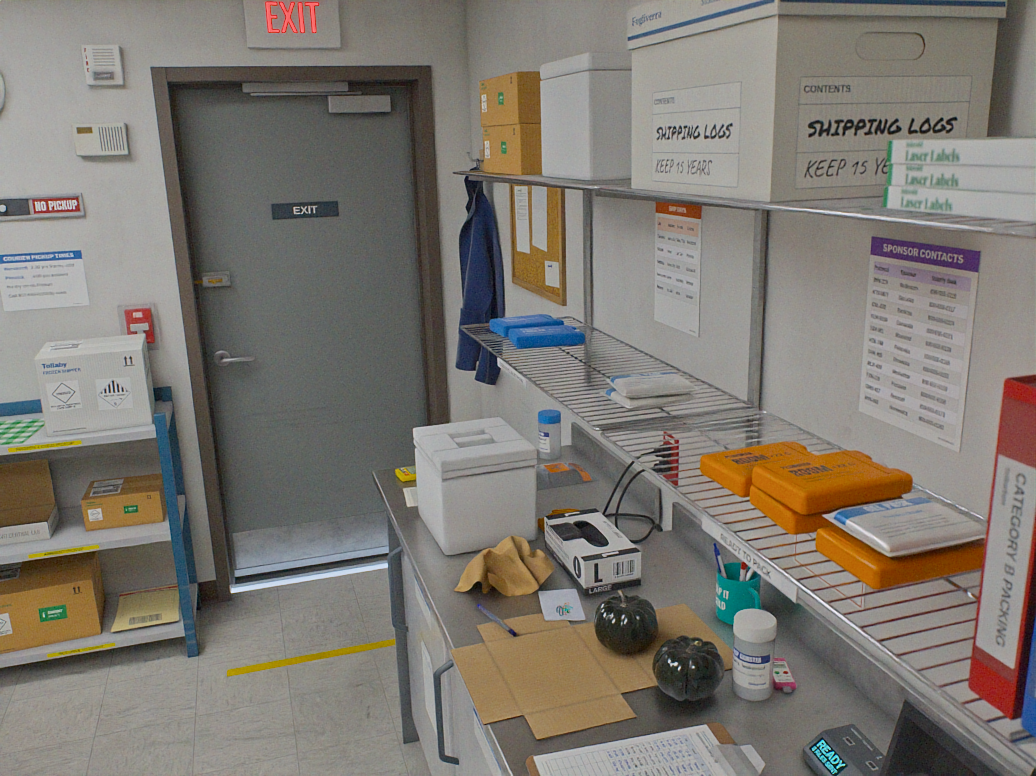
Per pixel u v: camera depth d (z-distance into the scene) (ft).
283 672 10.450
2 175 10.141
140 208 10.659
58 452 11.043
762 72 3.324
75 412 9.912
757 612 4.863
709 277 6.125
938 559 3.329
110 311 10.834
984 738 4.142
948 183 2.686
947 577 3.378
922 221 2.561
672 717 4.710
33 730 9.514
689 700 4.848
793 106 3.301
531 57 9.095
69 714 9.771
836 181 3.432
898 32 3.367
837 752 4.210
